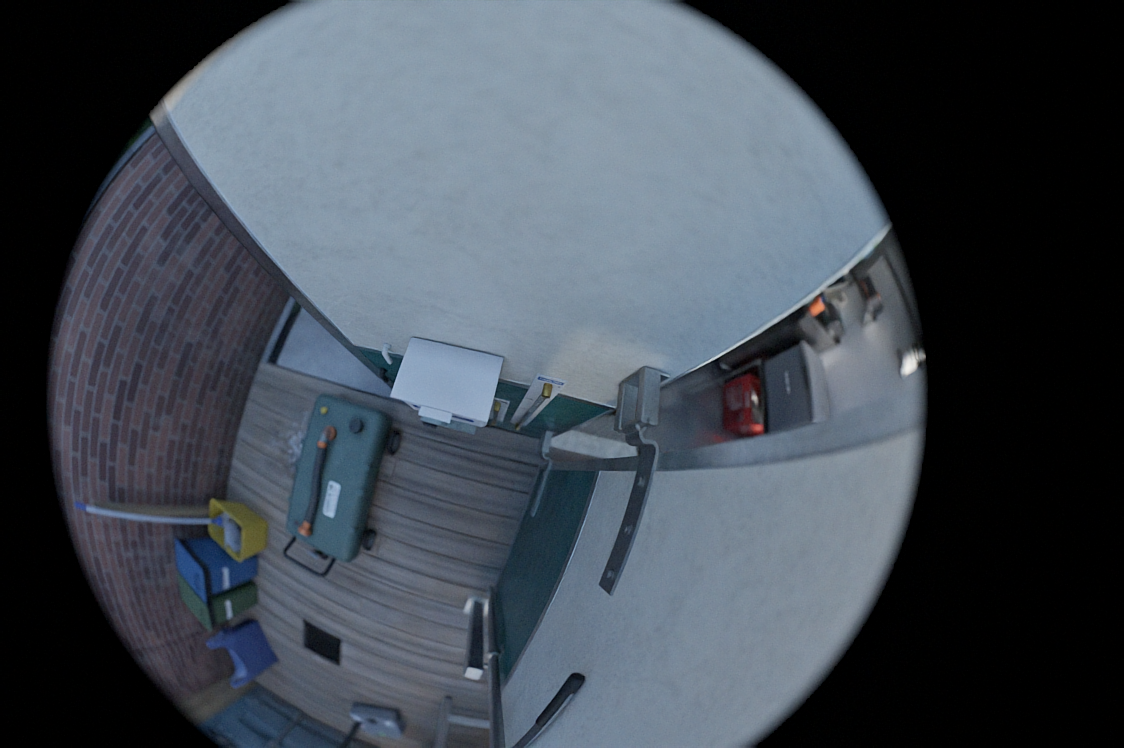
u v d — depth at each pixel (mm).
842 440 70
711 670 87
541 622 489
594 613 332
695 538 219
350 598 1149
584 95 83
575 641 327
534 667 385
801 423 716
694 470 271
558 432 1115
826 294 627
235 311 1159
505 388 706
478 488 1332
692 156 91
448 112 114
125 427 436
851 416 63
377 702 907
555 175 153
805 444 113
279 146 123
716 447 242
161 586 435
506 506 1309
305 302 456
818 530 69
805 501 95
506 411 973
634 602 261
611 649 238
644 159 113
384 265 313
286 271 353
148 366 584
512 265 269
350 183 183
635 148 108
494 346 481
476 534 1272
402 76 81
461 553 1245
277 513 1258
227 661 696
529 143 131
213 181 134
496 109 108
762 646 58
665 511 299
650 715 96
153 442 646
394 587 1191
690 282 201
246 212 206
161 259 487
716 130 62
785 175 51
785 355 879
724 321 224
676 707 81
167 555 596
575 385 558
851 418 63
